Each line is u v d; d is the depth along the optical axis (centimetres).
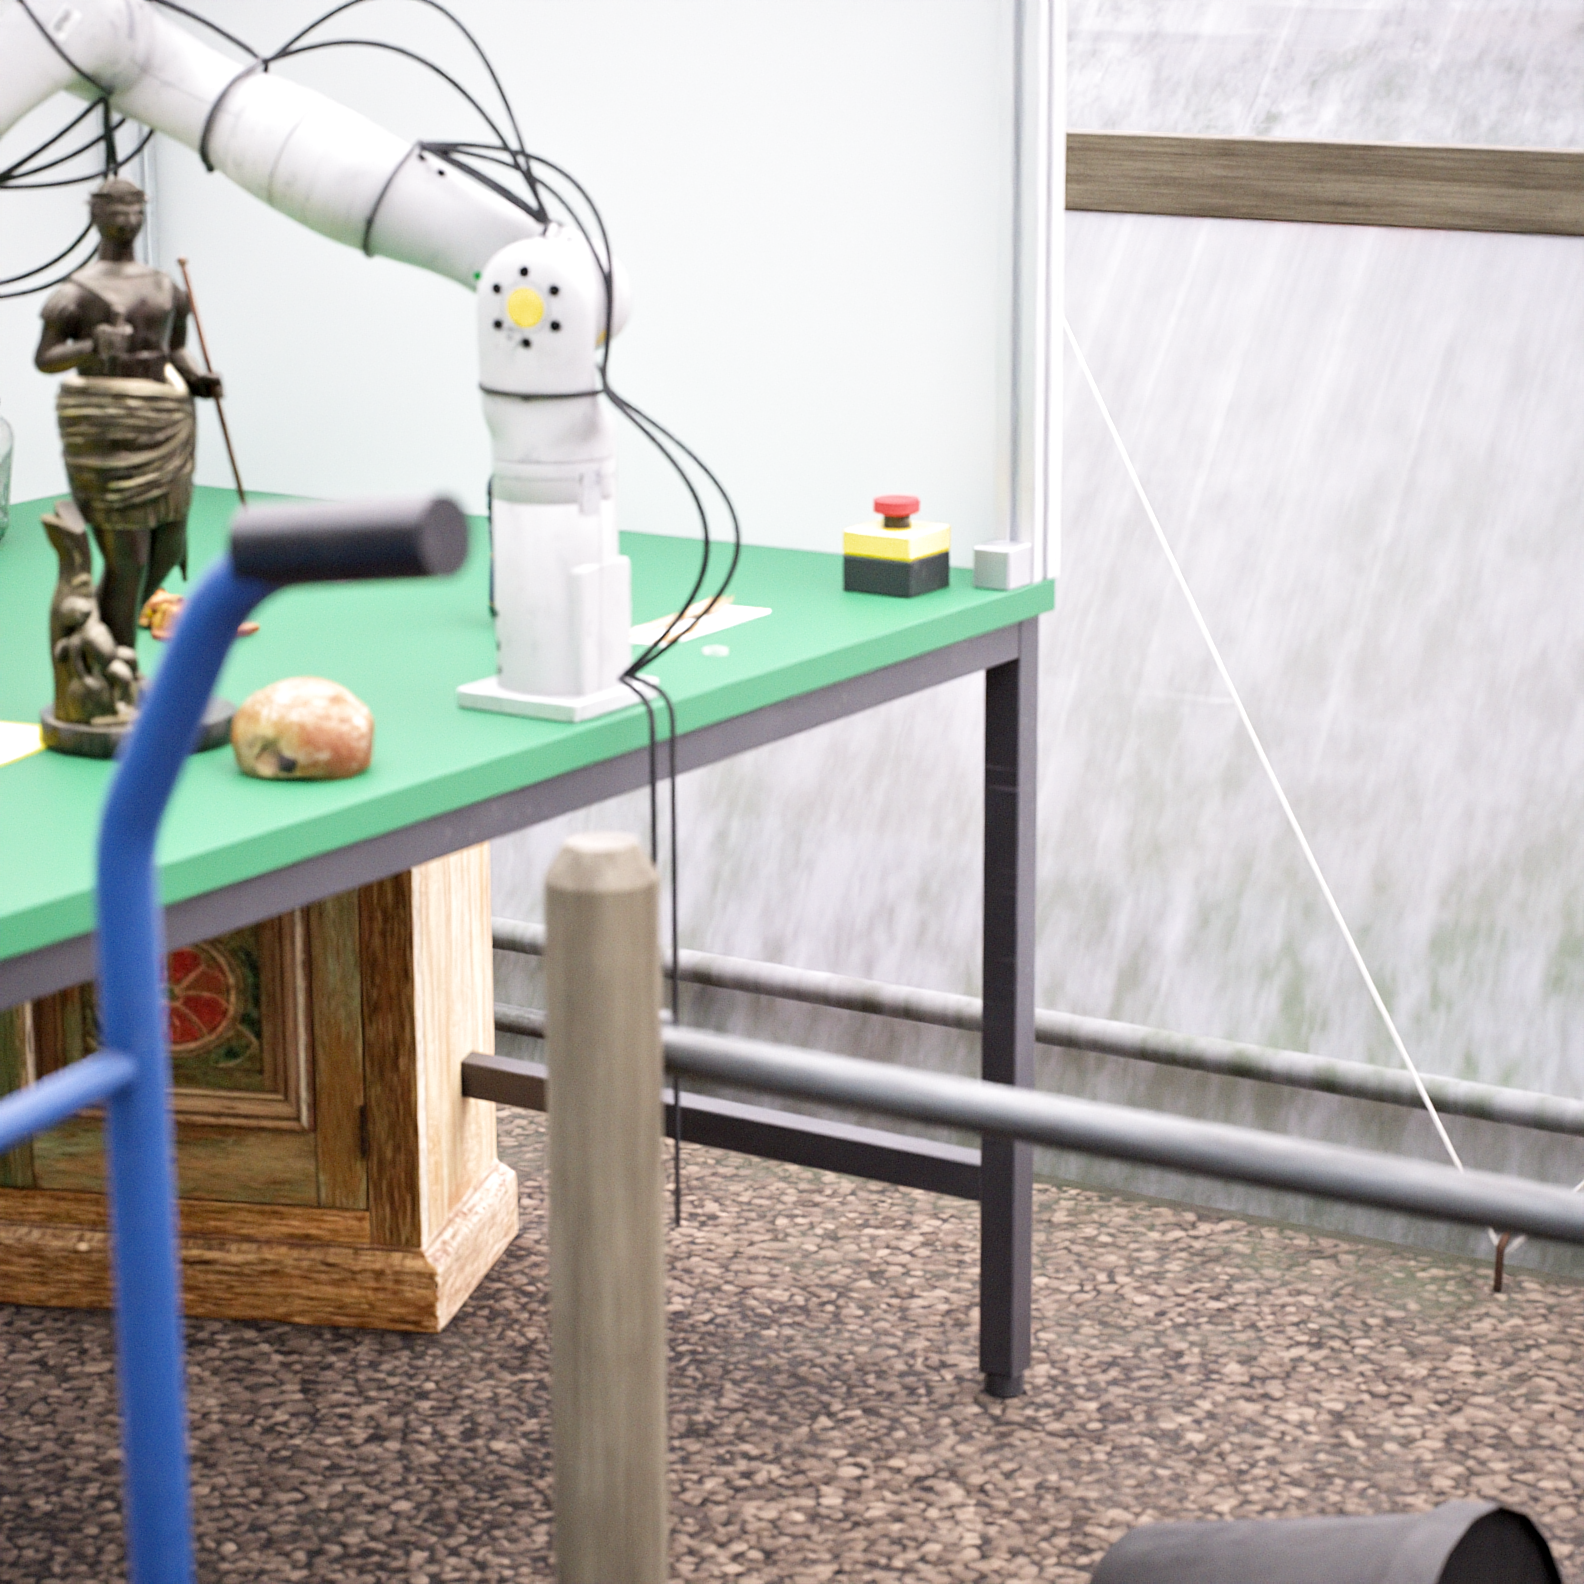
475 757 280.4
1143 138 454.3
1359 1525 261.2
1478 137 443.4
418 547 139.5
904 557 337.1
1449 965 404.7
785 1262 396.5
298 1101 377.4
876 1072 214.5
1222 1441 352.0
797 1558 328.5
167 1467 156.6
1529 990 399.9
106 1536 333.3
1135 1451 349.9
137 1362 155.5
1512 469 420.4
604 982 214.6
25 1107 146.4
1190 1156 204.3
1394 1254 398.1
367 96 377.5
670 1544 331.3
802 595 339.5
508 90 368.5
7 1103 146.2
